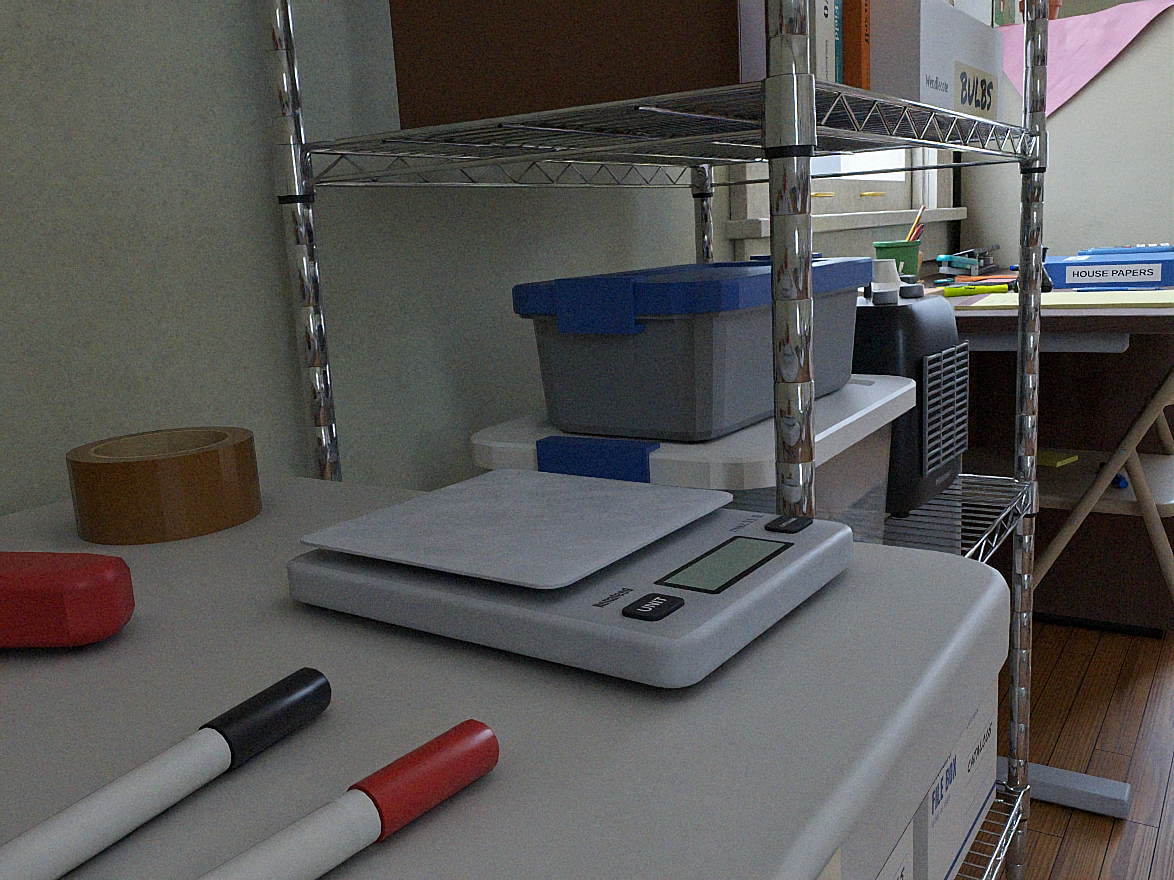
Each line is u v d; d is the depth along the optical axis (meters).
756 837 0.275
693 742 0.328
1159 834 1.504
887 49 0.926
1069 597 2.230
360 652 0.415
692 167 1.425
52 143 0.733
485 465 0.832
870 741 0.322
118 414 0.787
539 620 0.381
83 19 0.746
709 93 0.635
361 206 0.982
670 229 1.479
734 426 0.806
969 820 1.220
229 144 0.855
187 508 0.594
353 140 0.800
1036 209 1.205
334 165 0.891
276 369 0.910
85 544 0.597
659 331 0.769
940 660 0.380
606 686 0.371
